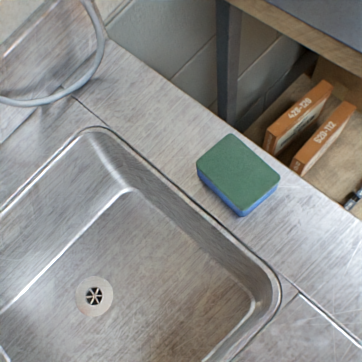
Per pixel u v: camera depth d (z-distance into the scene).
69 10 0.453
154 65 0.680
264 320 0.382
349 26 0.443
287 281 0.387
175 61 0.718
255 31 0.859
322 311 0.374
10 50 0.435
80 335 0.645
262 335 0.379
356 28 0.440
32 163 0.505
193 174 0.443
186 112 0.467
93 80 0.516
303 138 1.113
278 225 0.403
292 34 0.493
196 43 0.726
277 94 1.277
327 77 1.089
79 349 0.639
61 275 0.683
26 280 0.678
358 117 1.089
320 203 0.398
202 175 0.418
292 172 0.415
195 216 0.447
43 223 0.583
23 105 0.483
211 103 0.966
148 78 0.494
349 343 0.358
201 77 0.831
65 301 0.668
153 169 0.458
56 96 0.504
